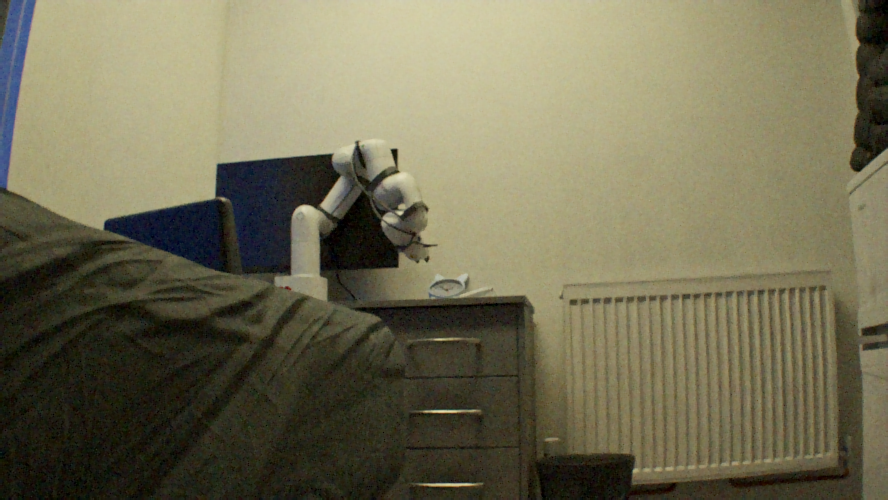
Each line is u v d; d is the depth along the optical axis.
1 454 0.260
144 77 2.351
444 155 2.443
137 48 2.340
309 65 2.579
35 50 1.912
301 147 2.530
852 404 2.098
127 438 0.376
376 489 0.881
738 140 2.297
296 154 2.529
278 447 0.582
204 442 0.440
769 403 2.061
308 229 2.118
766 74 2.316
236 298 0.554
